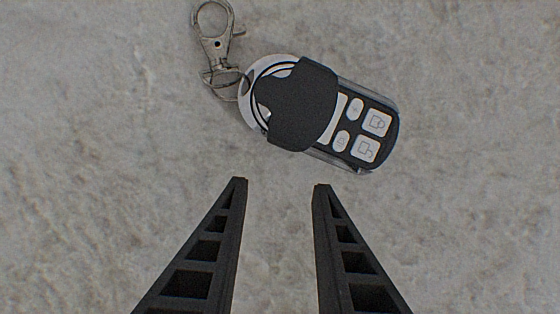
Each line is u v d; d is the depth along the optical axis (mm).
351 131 176
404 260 206
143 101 185
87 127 185
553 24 194
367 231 202
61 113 183
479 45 193
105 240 194
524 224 208
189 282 67
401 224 203
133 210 192
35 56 179
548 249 211
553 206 208
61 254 193
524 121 200
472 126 198
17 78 180
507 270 211
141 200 192
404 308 60
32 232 190
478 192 204
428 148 198
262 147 192
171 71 184
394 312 61
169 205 193
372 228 202
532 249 211
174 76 185
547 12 193
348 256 74
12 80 180
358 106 174
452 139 198
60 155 186
